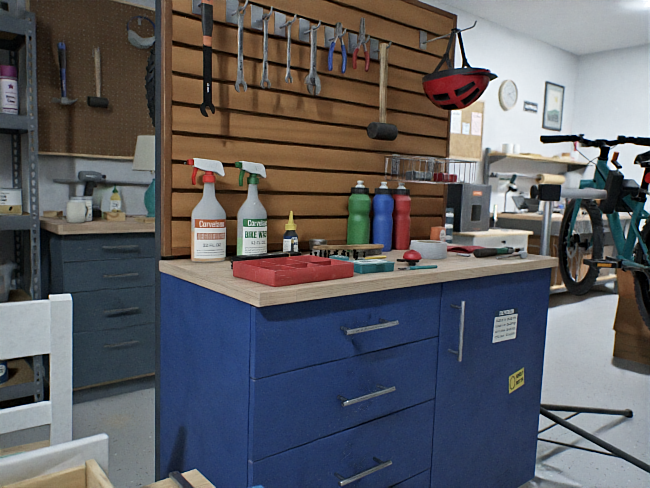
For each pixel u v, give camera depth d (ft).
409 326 4.541
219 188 4.950
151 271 8.979
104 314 8.559
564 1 15.251
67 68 9.467
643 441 8.031
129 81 10.168
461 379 5.110
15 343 2.982
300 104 5.431
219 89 4.846
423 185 6.765
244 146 5.071
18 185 9.163
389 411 4.492
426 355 4.730
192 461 4.373
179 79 4.599
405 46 6.327
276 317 3.643
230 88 4.915
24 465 2.237
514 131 18.769
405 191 6.100
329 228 5.850
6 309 2.938
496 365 5.479
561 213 17.318
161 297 4.734
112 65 9.942
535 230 16.434
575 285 8.646
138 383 9.280
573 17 16.597
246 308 3.609
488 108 17.657
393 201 5.923
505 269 5.277
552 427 8.403
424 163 6.734
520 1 15.374
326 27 5.524
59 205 9.693
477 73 5.704
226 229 5.042
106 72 9.888
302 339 3.809
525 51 18.682
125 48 10.058
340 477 4.096
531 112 19.318
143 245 8.846
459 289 4.938
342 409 4.137
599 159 7.873
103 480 2.232
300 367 3.824
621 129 19.919
